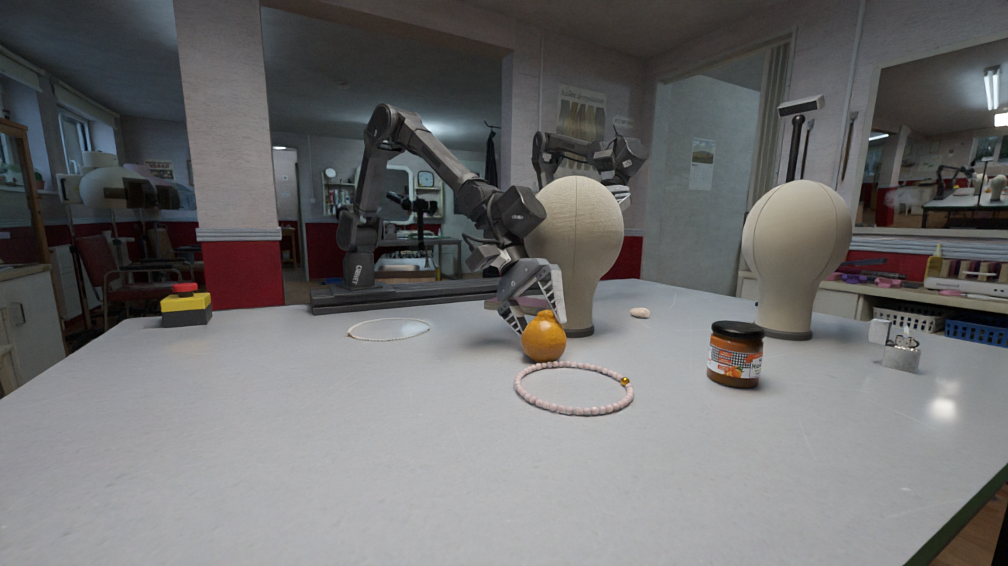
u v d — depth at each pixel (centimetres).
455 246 721.0
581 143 104.2
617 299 111.0
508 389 51.7
